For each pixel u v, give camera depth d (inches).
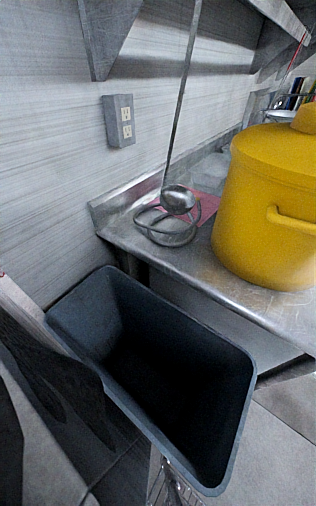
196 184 33.11
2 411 5.30
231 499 29.47
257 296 16.66
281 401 38.21
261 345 28.07
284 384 40.29
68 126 16.06
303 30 30.54
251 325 26.39
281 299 16.44
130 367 42.40
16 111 12.85
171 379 39.19
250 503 29.20
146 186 27.74
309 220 11.45
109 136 19.50
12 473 4.56
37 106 13.69
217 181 34.01
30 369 8.24
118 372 41.70
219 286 17.43
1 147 13.02
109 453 7.82
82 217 21.62
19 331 12.60
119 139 18.93
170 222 24.80
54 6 12.16
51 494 4.40
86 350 29.94
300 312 15.55
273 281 16.11
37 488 4.46
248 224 14.44
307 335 14.20
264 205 12.70
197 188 31.98
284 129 12.98
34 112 13.70
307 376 41.34
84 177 19.54
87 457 5.79
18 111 12.94
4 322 11.33
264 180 12.00
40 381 7.99
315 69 81.54
